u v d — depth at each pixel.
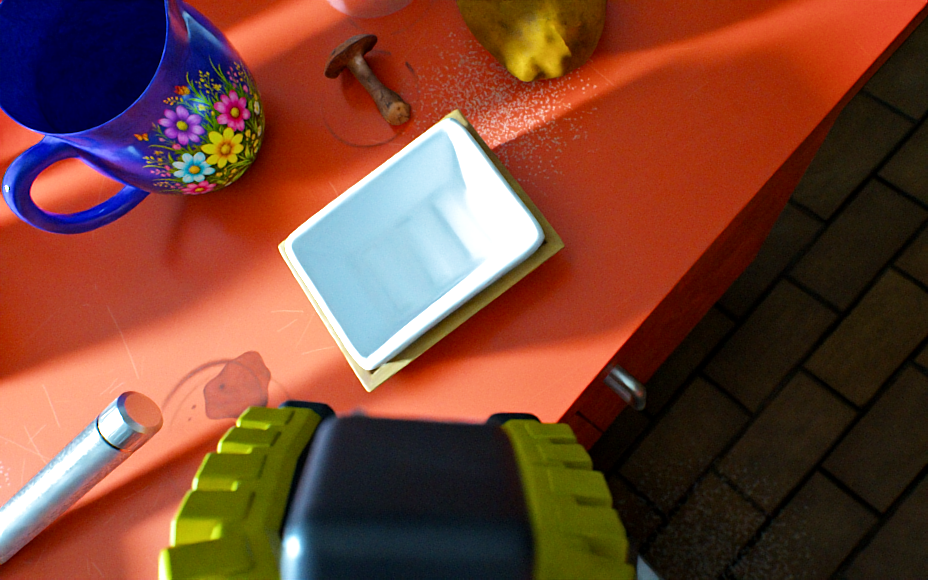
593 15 0.398
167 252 0.476
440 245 0.414
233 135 0.417
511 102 0.450
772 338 1.216
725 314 1.239
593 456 1.232
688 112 0.426
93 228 0.442
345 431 0.086
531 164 0.438
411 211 0.422
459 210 0.416
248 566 0.119
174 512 0.436
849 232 1.229
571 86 0.444
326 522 0.069
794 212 1.253
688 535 1.178
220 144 0.412
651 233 0.415
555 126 0.441
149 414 0.409
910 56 1.272
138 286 0.475
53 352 0.476
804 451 1.171
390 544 0.069
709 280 0.814
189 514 0.131
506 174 0.400
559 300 0.417
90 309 0.478
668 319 0.752
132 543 0.438
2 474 0.464
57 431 0.463
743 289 1.242
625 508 1.204
